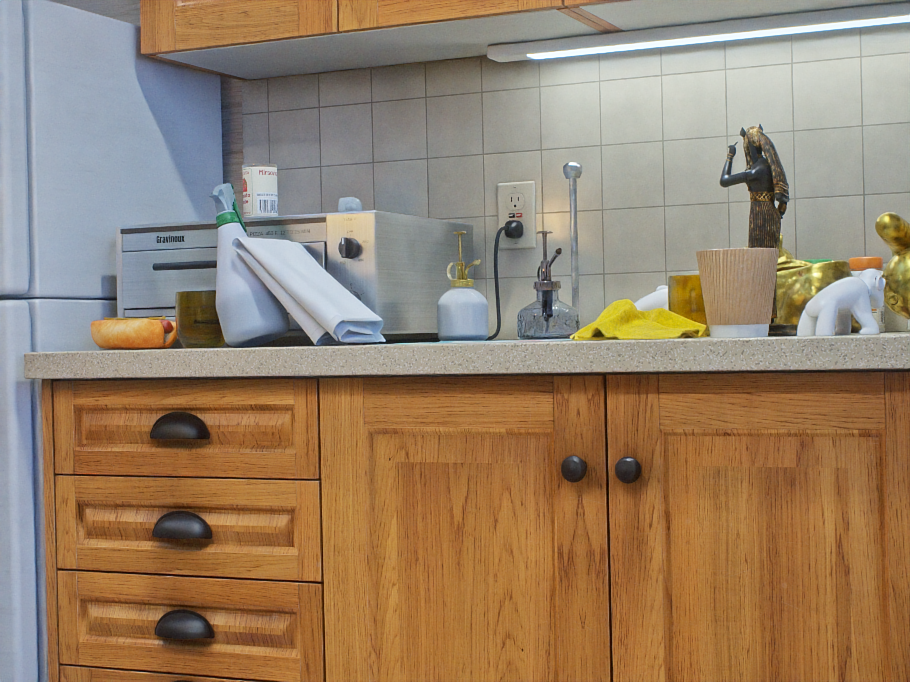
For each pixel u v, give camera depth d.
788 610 1.936
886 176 2.457
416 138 2.797
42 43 2.471
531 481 2.079
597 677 2.040
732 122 2.558
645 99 2.619
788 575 1.935
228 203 2.331
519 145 2.715
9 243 2.396
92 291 2.573
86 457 2.377
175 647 2.315
